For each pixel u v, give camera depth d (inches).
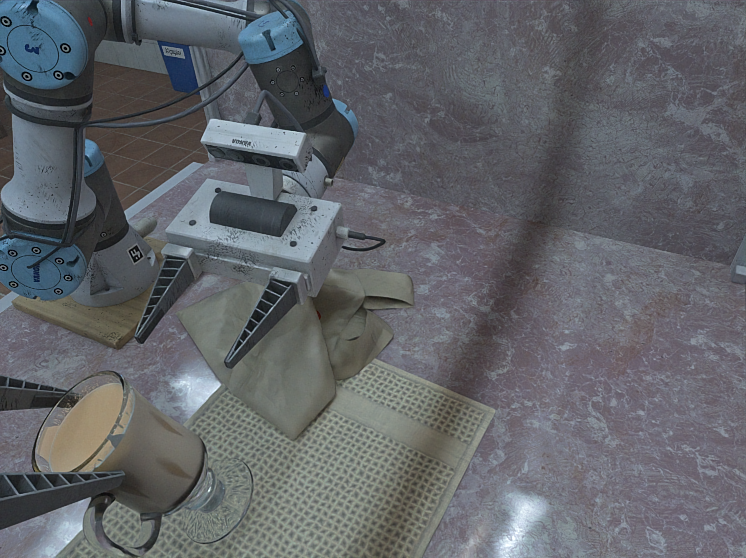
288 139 18.35
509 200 36.87
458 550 21.32
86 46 19.70
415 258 34.61
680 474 23.30
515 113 33.17
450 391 26.78
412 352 28.87
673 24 27.10
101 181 28.62
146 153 121.71
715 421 25.14
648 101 29.64
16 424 26.40
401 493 23.00
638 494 22.72
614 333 29.34
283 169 18.99
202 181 42.48
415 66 34.12
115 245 30.51
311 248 18.70
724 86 27.73
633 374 27.29
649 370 27.43
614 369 27.56
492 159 35.62
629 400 26.16
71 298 32.08
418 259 34.53
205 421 26.00
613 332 29.40
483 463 24.01
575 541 21.41
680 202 32.08
